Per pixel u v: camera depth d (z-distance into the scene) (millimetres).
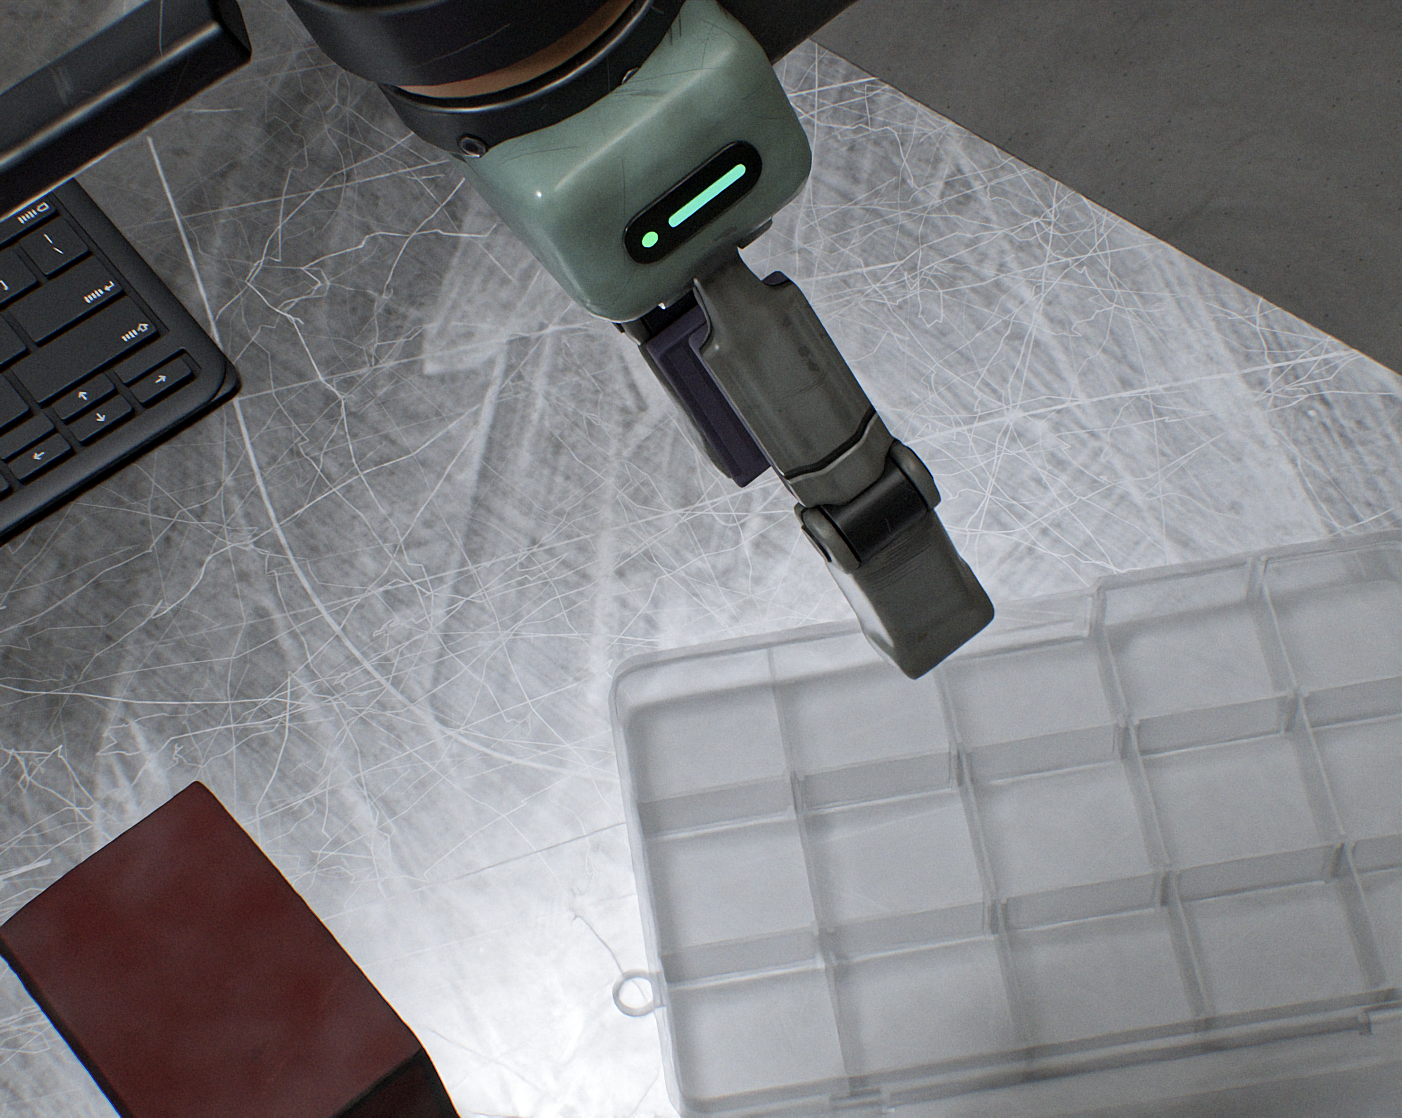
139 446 620
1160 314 620
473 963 550
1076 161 1783
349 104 673
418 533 605
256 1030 491
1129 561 586
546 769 571
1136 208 1759
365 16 282
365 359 632
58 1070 545
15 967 502
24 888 567
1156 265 627
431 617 593
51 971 501
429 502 609
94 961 501
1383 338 1690
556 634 589
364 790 573
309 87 677
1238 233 1741
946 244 635
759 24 315
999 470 601
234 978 497
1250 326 616
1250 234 1740
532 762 573
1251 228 1743
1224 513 590
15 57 691
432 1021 544
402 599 597
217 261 651
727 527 599
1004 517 595
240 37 297
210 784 576
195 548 608
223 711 586
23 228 654
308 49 684
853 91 662
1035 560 588
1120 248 630
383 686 585
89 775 580
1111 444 602
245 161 666
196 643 595
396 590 598
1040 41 1840
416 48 285
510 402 622
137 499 616
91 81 298
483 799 569
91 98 297
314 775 575
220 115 675
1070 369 614
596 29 292
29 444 622
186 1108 485
